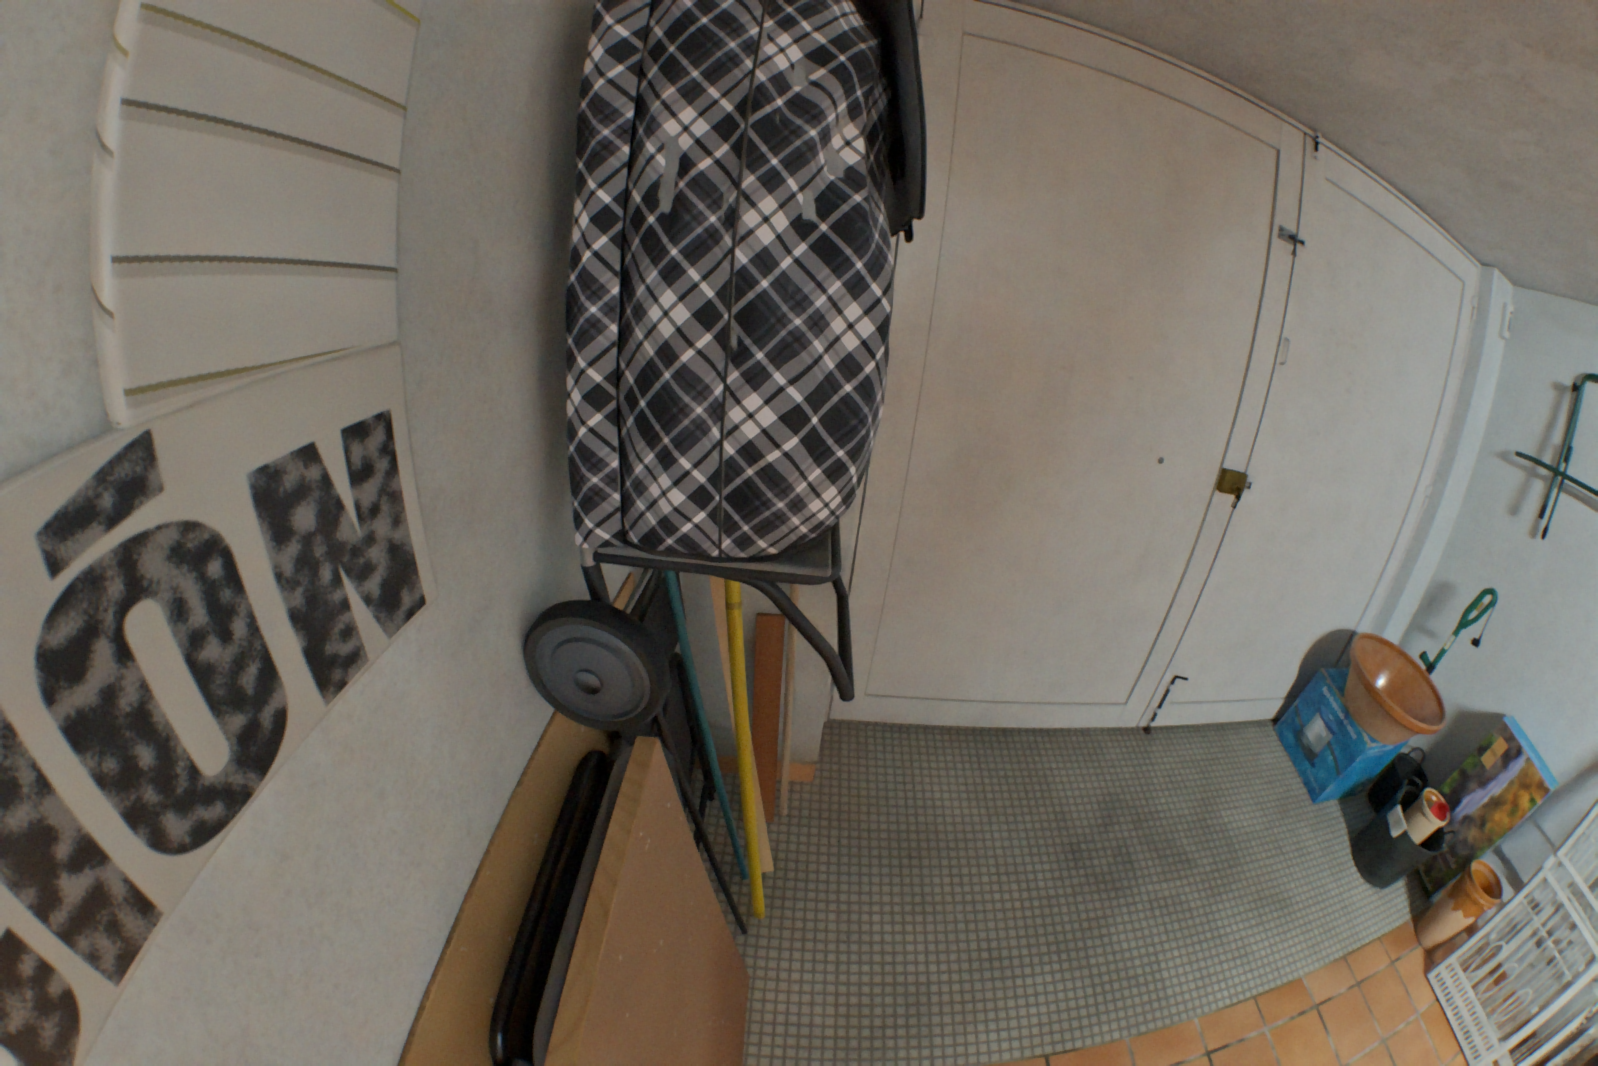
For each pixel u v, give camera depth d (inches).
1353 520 60.77
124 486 4.10
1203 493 60.56
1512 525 41.93
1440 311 44.69
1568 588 29.54
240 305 5.82
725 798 50.36
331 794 9.85
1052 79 41.62
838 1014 43.06
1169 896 52.84
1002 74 41.98
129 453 4.13
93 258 2.74
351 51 5.87
